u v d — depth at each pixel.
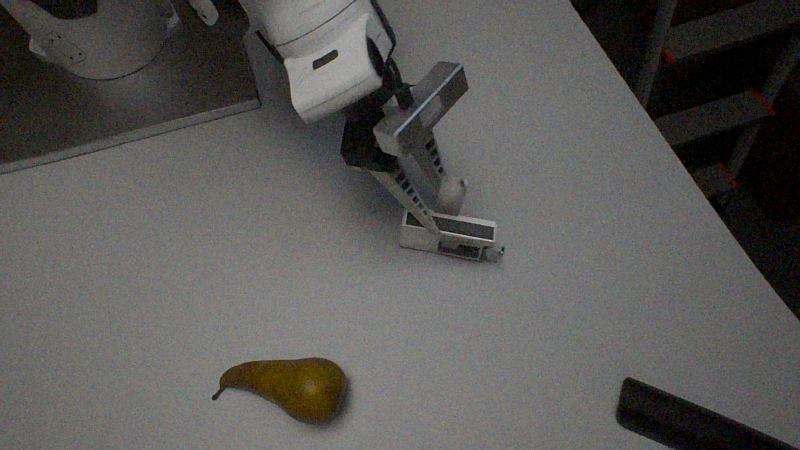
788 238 1.590
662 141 0.645
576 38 0.718
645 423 0.481
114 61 0.634
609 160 0.631
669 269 0.570
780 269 1.545
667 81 1.854
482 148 0.636
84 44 0.608
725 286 0.563
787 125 1.479
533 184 0.615
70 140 0.609
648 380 0.518
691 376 0.520
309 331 0.533
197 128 0.641
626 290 0.559
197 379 0.510
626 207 0.603
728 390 0.515
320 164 0.621
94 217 0.585
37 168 0.611
